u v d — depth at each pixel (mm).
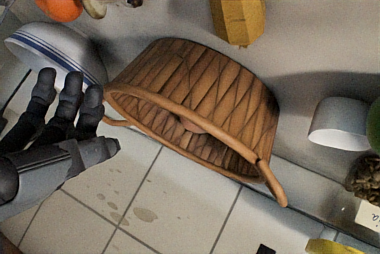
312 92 258
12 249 477
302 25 194
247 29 179
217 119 245
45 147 185
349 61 200
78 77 257
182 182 490
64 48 362
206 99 248
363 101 232
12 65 683
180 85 251
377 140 180
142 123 406
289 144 397
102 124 564
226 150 401
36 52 347
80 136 246
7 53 614
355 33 176
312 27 191
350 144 247
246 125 258
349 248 237
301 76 245
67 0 284
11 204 159
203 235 452
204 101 247
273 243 428
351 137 248
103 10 267
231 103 255
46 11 294
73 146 197
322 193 430
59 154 186
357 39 179
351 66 204
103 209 499
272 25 208
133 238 471
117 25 335
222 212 459
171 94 247
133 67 285
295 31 202
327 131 252
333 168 394
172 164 505
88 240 483
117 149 253
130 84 261
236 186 470
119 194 504
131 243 468
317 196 430
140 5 247
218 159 404
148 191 496
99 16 265
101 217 494
